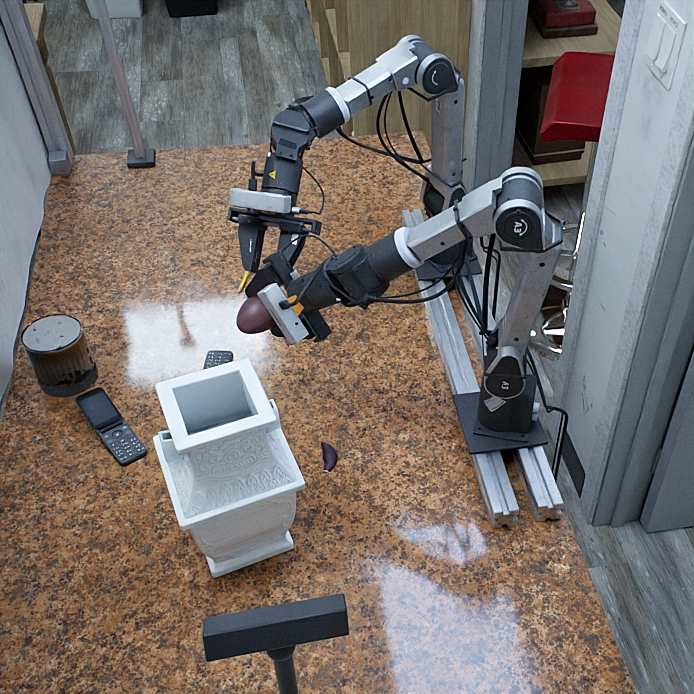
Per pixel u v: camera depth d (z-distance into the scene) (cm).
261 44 427.8
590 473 218.1
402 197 195.5
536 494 130.8
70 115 374.9
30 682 114.5
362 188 197.9
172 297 169.5
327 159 206.6
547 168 324.8
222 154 207.4
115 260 177.5
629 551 220.8
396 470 139.0
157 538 129.7
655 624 206.7
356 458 140.7
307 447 142.3
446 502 134.6
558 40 295.1
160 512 133.0
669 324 176.7
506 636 118.7
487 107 286.8
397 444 142.9
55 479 137.5
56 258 177.7
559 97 227.1
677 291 171.4
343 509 133.5
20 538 129.8
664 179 158.0
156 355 157.7
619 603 210.3
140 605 121.9
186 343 160.1
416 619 120.4
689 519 223.2
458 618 120.5
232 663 115.9
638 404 194.4
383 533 130.4
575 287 211.5
